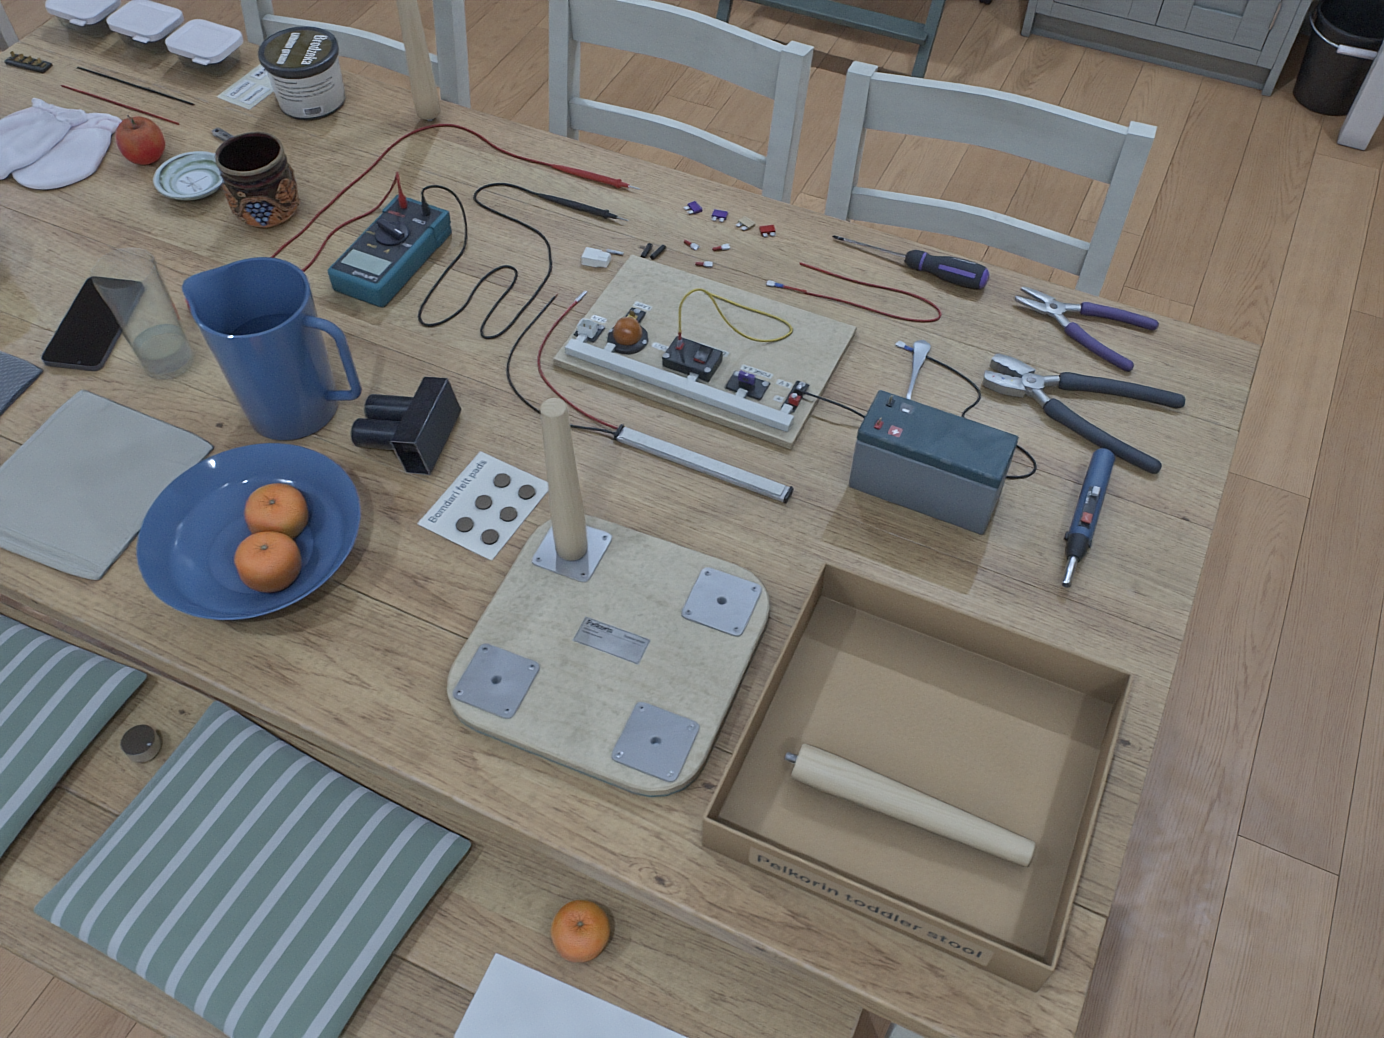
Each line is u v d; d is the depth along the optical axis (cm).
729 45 165.5
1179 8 292.9
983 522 125.1
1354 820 186.5
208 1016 124.2
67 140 166.4
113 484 131.0
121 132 160.6
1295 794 189.1
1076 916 102.9
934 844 106.5
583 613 119.2
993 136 159.0
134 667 152.2
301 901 129.4
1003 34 315.9
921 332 144.9
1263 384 241.2
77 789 142.4
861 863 105.5
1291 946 175.1
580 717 112.4
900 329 145.2
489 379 140.6
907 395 137.6
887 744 112.2
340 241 155.3
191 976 125.4
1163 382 139.8
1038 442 134.5
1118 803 109.0
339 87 170.4
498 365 142.0
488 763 111.6
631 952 130.8
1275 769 191.6
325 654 118.7
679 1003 127.6
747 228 156.2
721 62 168.3
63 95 174.6
